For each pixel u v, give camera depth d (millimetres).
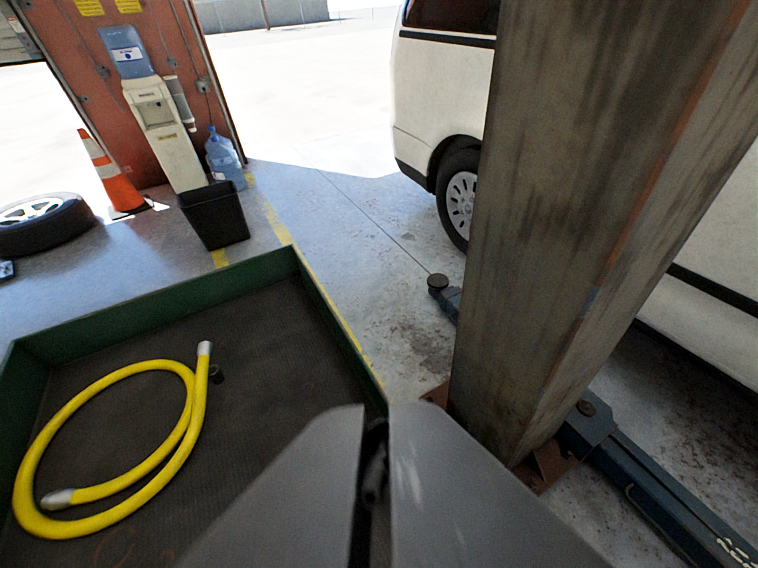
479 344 886
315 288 583
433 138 1886
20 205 2682
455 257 2085
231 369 524
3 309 2011
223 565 54
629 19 353
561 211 514
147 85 2587
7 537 371
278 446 427
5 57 2392
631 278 563
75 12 2451
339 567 51
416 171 2223
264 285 672
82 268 2291
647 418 1246
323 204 2766
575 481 1106
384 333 1654
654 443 1178
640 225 446
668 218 486
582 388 917
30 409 482
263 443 431
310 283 619
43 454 441
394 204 2677
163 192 3195
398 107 2108
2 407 440
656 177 389
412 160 2206
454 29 1529
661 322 1154
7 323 1911
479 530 55
